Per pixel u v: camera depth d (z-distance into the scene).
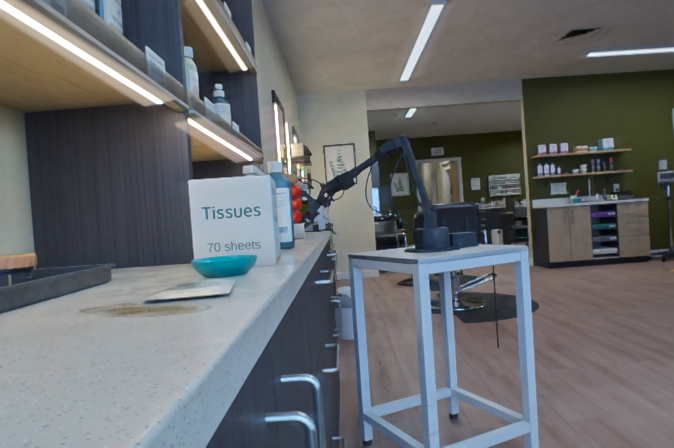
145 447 0.141
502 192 12.117
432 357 1.551
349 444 1.973
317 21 4.545
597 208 7.154
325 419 1.115
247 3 1.601
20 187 0.804
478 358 2.979
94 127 0.824
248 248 0.679
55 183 0.826
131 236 0.827
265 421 0.381
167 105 0.770
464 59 6.023
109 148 0.824
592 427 1.959
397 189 12.188
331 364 1.636
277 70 4.841
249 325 0.300
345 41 5.121
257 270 0.622
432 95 7.166
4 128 0.773
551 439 1.887
